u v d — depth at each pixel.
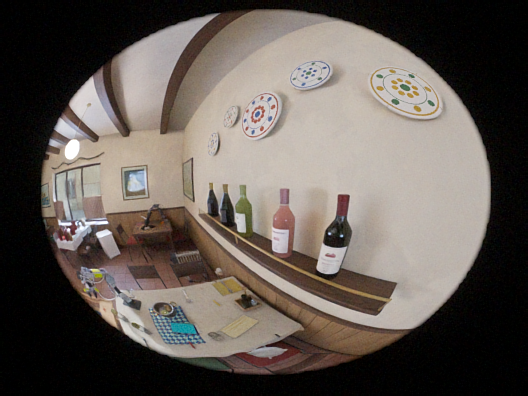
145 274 0.886
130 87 0.593
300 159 0.511
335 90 0.332
